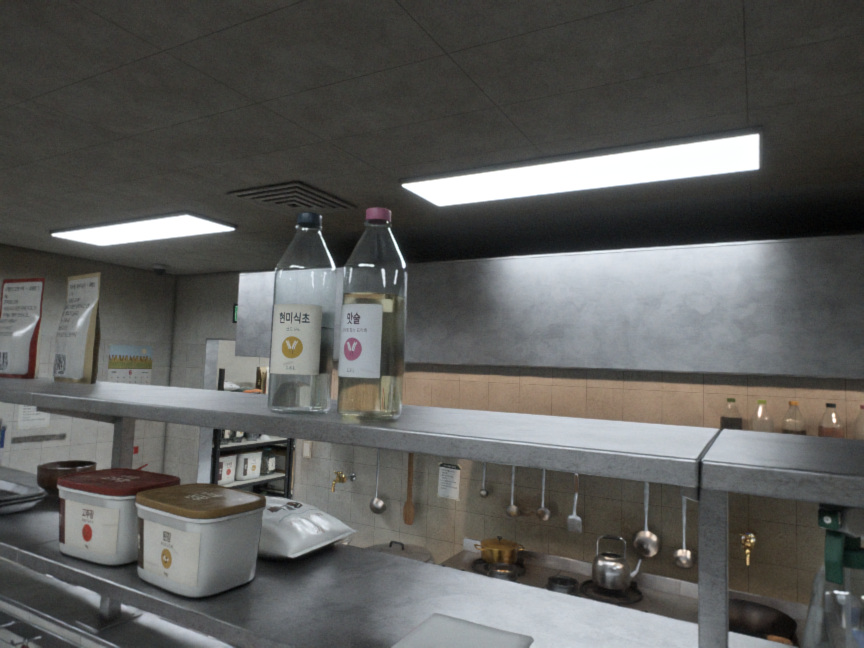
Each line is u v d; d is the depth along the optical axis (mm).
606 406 3239
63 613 1302
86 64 1460
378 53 1357
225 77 1500
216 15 1231
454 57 1361
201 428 4820
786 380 2834
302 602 923
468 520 3583
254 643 813
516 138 1822
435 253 3709
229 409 918
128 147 2031
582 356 2480
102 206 2853
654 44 1277
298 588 980
